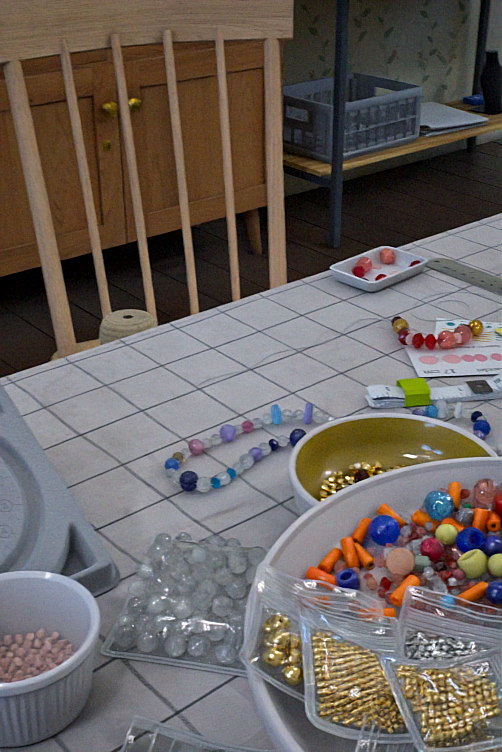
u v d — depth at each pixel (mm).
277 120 1438
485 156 3897
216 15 1382
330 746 361
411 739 357
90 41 1333
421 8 3599
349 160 3091
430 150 3870
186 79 2553
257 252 2996
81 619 450
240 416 662
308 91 3281
